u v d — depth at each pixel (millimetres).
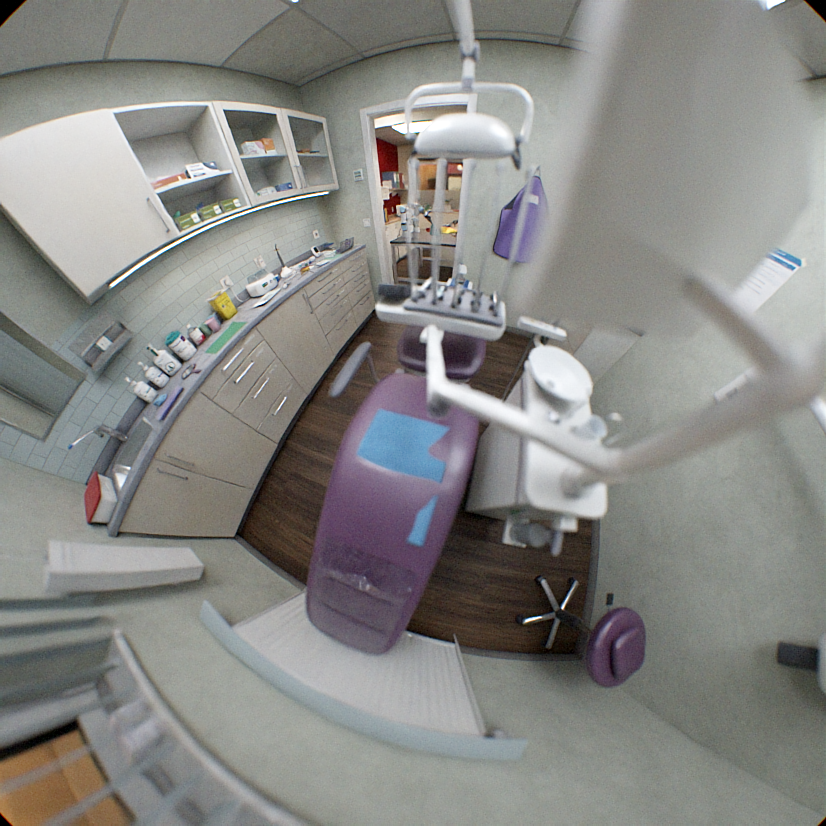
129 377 458
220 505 833
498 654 651
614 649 278
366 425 730
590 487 376
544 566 921
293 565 963
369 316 2228
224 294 796
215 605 392
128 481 352
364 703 249
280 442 1381
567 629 681
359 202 1231
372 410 775
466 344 936
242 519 1061
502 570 942
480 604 849
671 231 55
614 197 52
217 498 812
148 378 533
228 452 873
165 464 513
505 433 790
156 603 218
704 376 409
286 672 259
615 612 379
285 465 1319
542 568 916
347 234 1542
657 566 443
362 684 318
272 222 924
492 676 481
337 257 1294
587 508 391
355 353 739
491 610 823
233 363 800
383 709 243
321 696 232
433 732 183
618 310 138
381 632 440
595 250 88
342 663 382
